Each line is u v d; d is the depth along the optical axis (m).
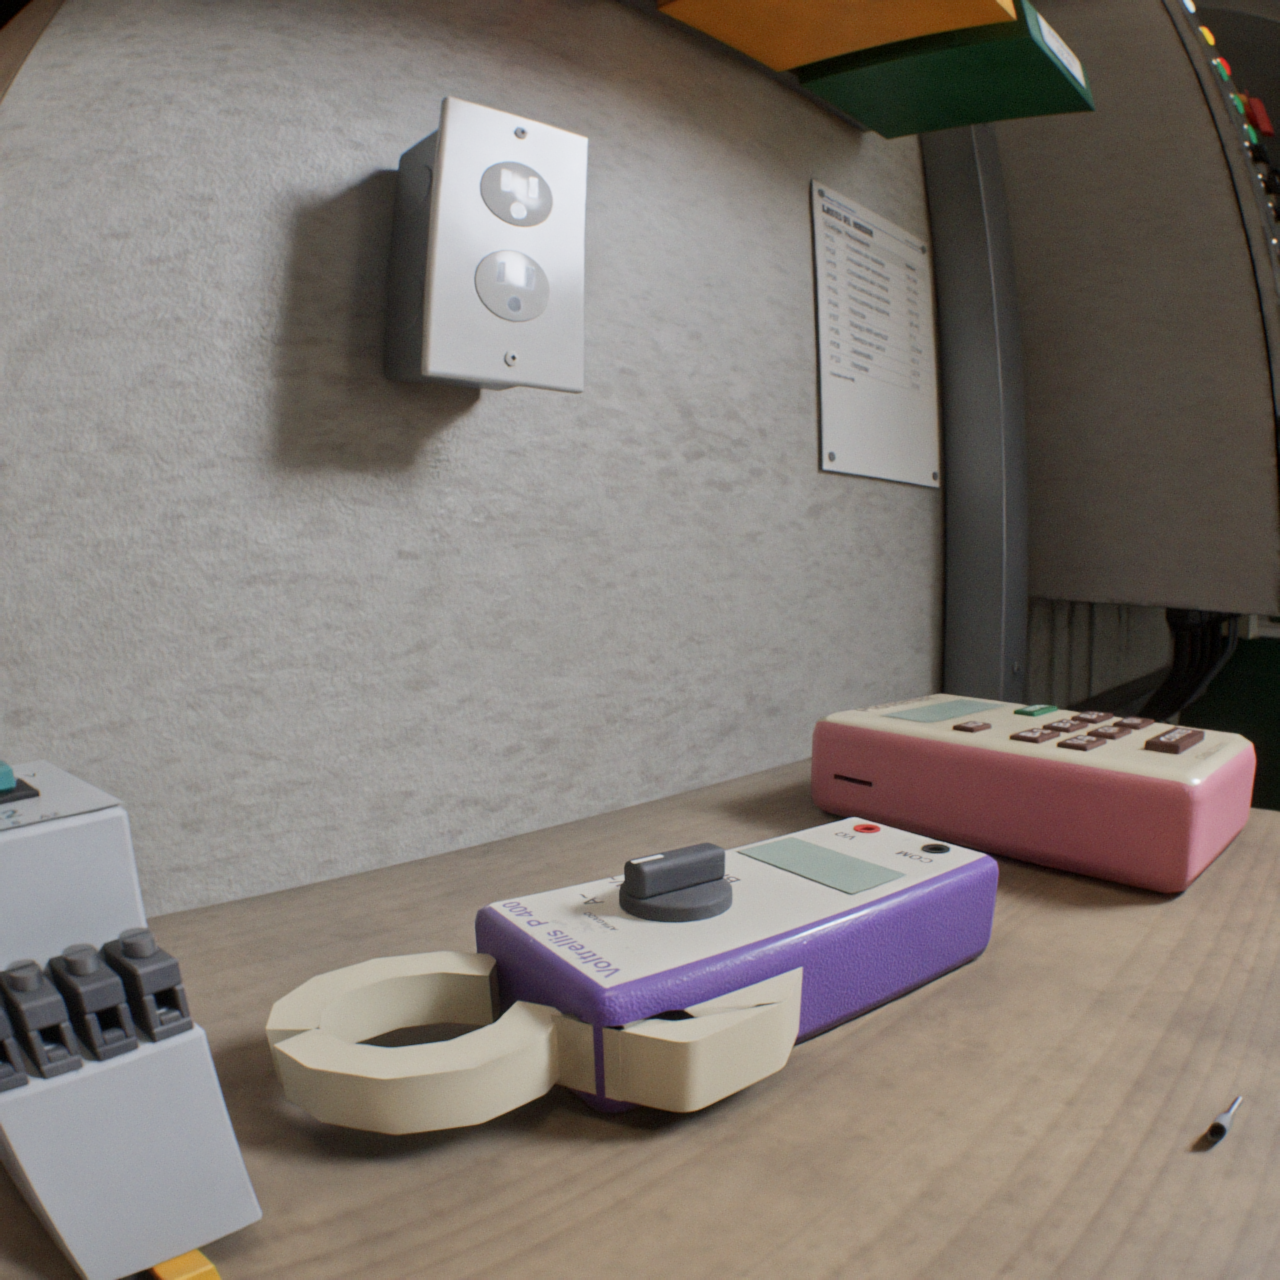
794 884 0.232
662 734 0.452
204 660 0.286
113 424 0.249
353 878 0.326
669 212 0.421
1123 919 0.271
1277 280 0.497
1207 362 0.558
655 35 0.397
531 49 0.344
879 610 0.588
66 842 0.111
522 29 0.338
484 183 0.284
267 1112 0.168
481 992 0.200
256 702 0.302
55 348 0.227
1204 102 0.488
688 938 0.199
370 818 0.340
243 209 0.268
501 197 0.290
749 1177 0.157
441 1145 0.165
